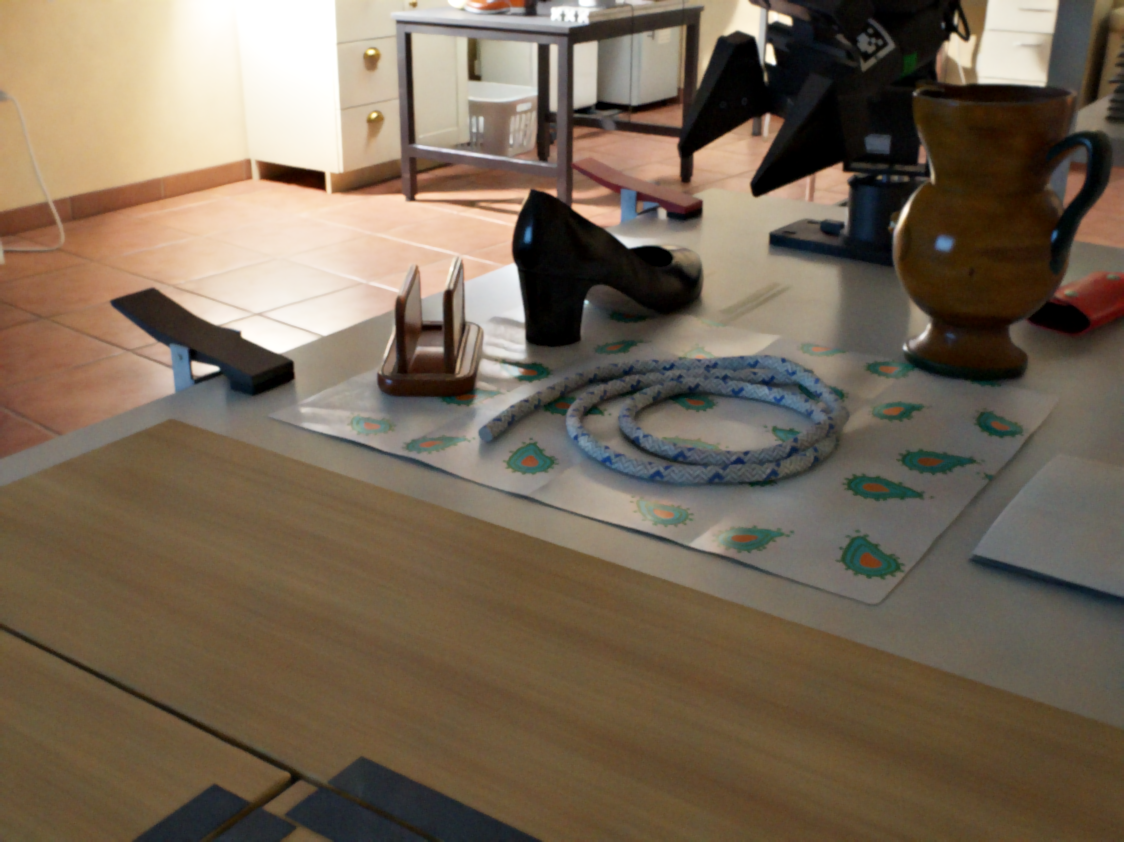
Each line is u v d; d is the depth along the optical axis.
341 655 0.534
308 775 0.464
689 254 1.041
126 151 4.874
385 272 4.151
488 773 0.464
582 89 6.476
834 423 0.750
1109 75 5.682
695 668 0.527
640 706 0.503
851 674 0.524
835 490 0.706
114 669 0.524
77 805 0.447
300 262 4.251
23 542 0.622
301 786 0.457
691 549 0.648
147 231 4.606
